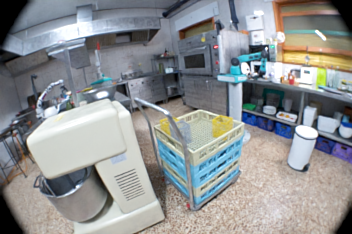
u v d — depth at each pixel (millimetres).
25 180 1259
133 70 3929
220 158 922
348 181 706
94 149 547
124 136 624
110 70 3680
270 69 1813
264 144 1716
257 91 2558
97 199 654
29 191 1081
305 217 663
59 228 752
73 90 763
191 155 769
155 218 859
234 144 978
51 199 466
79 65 1616
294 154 1161
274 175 1189
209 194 982
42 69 2524
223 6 2385
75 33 2109
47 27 2221
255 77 1727
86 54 1090
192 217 962
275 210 837
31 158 1859
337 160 1013
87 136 518
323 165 1053
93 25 2265
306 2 1128
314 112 1263
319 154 1228
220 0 2363
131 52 3856
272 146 1637
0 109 1440
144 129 2659
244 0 1944
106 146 576
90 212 594
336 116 1135
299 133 1078
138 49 3942
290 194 921
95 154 554
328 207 624
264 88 2385
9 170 1360
